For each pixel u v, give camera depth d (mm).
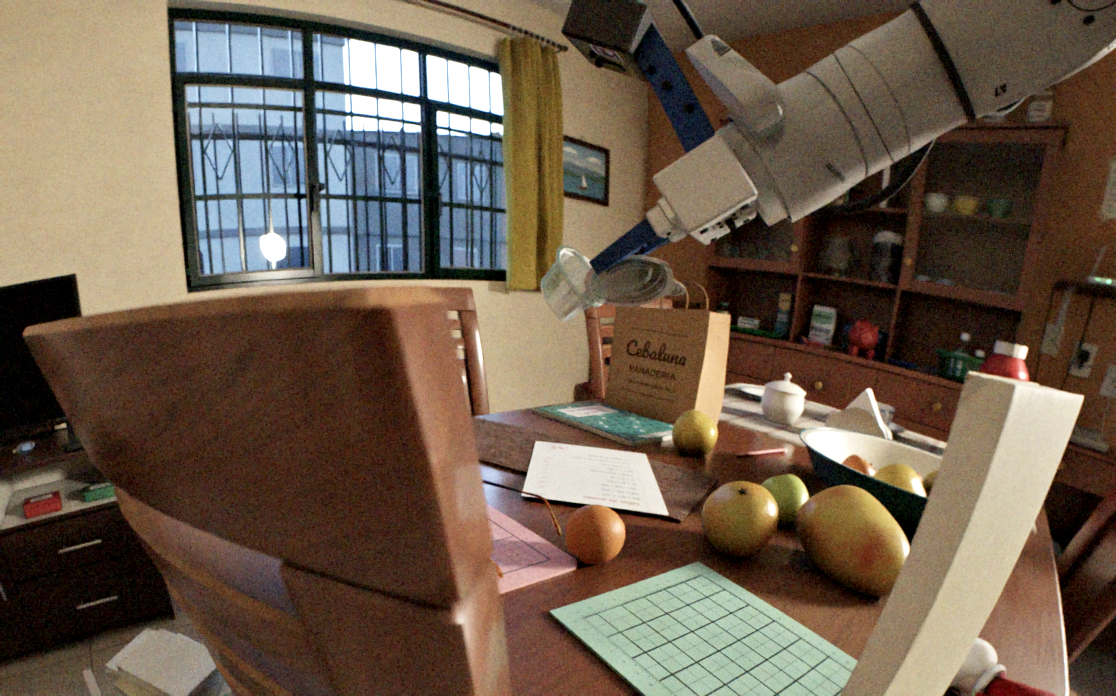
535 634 349
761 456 693
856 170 177
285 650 162
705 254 2060
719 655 306
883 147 160
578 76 1942
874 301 1604
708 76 191
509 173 1896
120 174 1383
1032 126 751
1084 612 402
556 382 2650
